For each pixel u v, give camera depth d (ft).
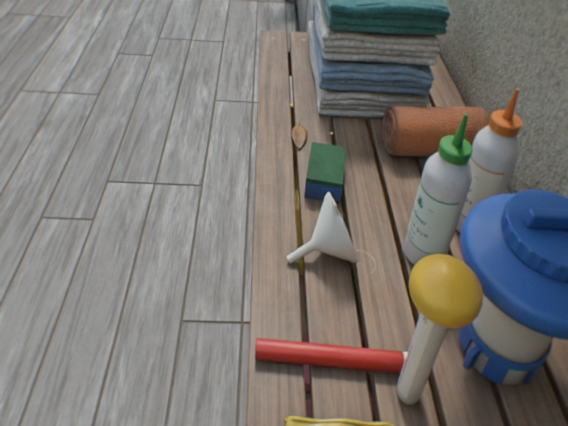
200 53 6.837
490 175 2.179
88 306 3.816
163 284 4.010
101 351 3.554
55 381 3.374
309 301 2.078
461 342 1.941
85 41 6.873
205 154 5.249
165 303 3.881
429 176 2.005
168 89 6.121
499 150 2.119
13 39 6.781
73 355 3.518
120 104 5.819
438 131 2.691
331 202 2.101
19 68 6.250
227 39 7.195
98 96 5.922
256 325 1.978
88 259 4.143
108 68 6.390
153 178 4.923
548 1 2.396
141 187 4.817
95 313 3.775
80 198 4.656
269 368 1.849
